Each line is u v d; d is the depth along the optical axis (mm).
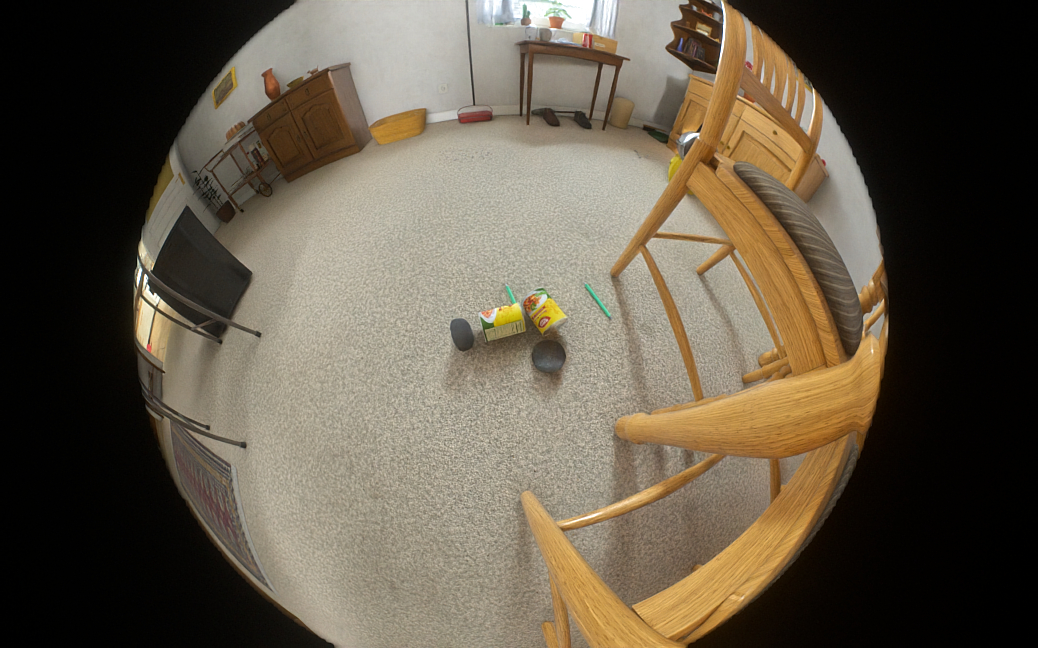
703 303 610
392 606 193
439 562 292
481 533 337
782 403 92
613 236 740
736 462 359
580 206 819
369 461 400
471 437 444
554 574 123
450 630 169
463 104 1380
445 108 1382
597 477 396
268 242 800
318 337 546
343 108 915
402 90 1140
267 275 679
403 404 472
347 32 499
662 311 594
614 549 302
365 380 494
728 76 104
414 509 355
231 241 894
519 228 745
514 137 1196
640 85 1209
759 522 60
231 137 502
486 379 507
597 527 337
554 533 194
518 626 190
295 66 514
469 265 666
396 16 541
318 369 499
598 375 510
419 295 615
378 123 1274
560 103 1450
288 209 947
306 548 231
